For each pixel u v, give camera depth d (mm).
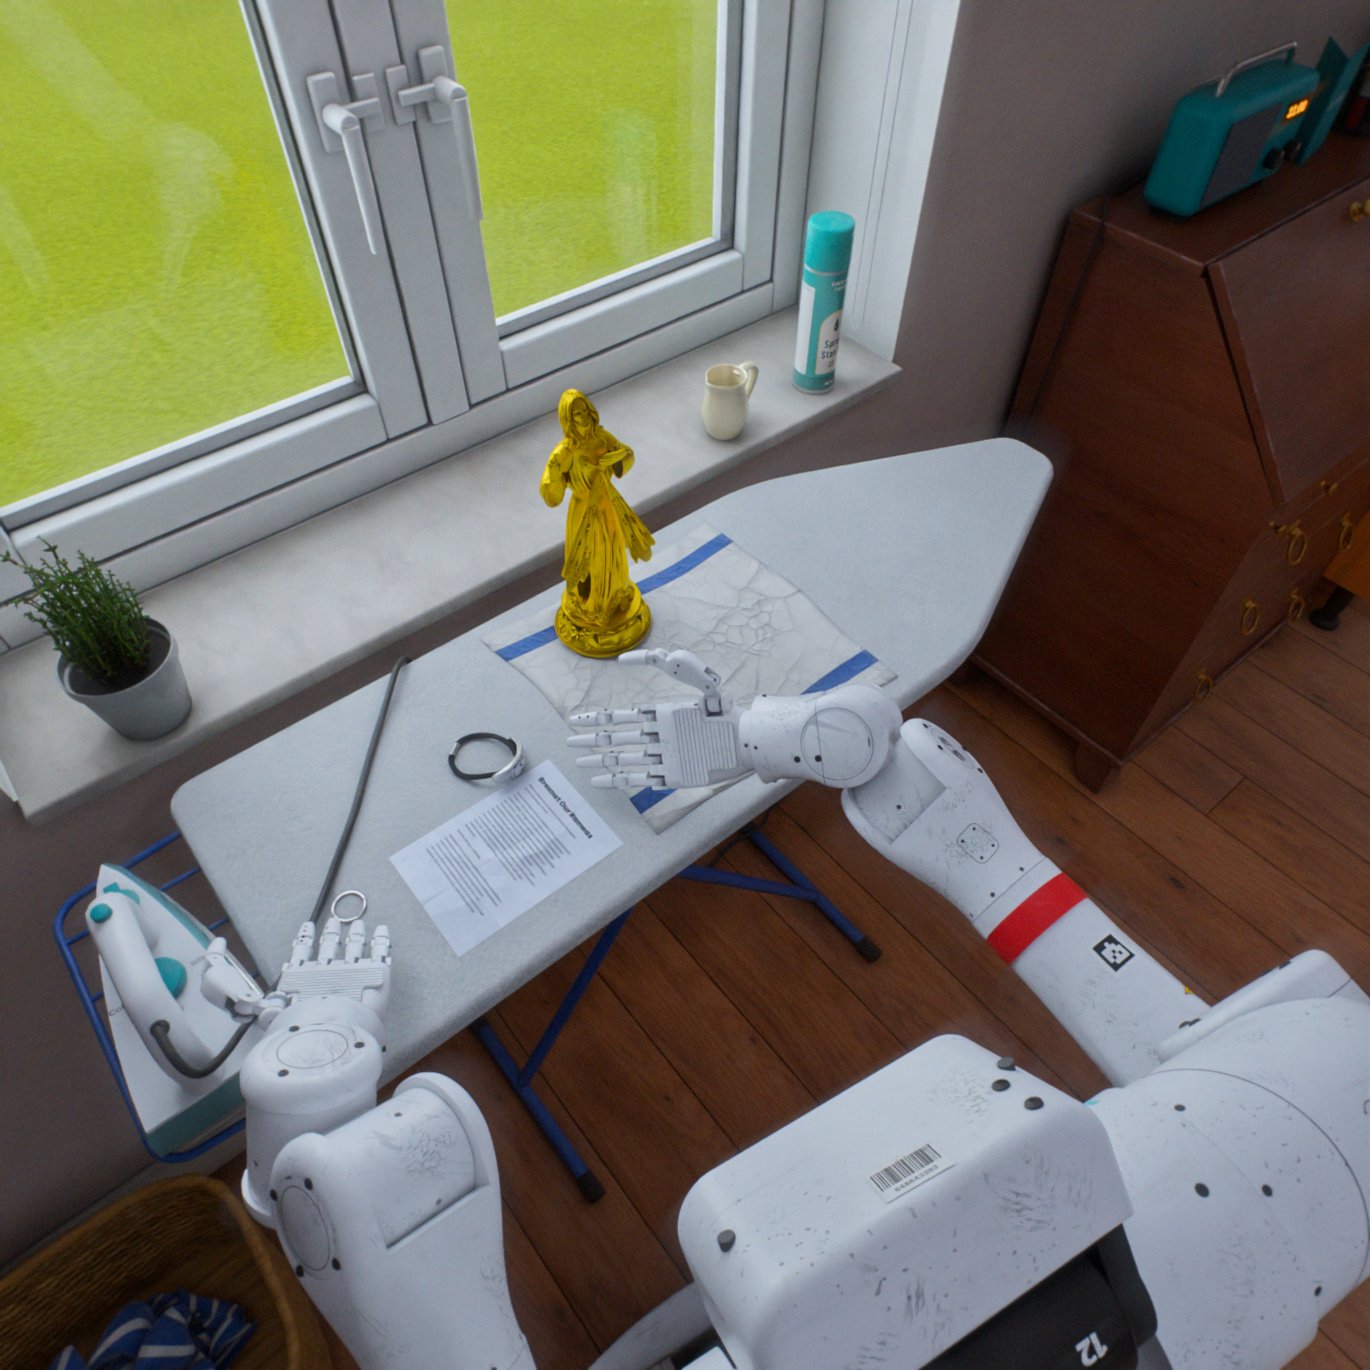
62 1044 1142
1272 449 1368
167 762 988
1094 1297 289
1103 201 1432
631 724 989
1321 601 2358
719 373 1238
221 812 918
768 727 796
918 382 1470
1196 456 1460
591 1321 1400
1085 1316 287
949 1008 1701
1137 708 1798
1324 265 1416
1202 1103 365
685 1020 1684
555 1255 1453
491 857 889
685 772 855
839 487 1237
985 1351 280
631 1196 1505
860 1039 1665
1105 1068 680
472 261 1091
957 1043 337
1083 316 1492
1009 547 1167
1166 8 1299
